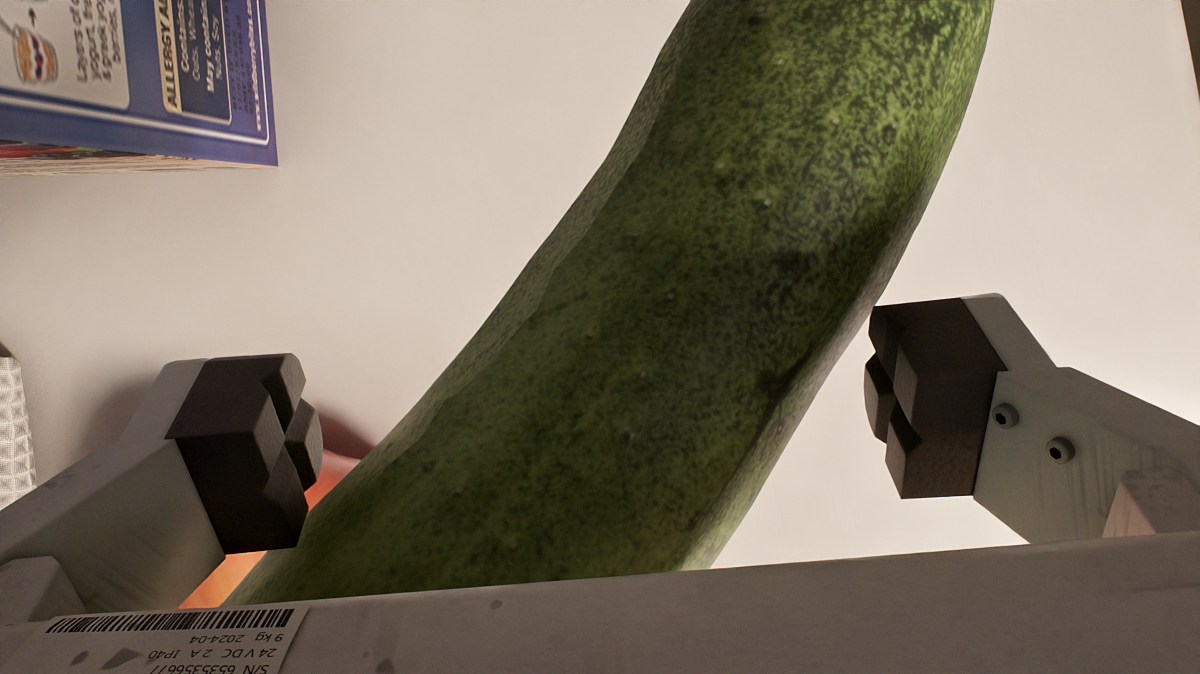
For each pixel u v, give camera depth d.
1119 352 0.299
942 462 0.105
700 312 0.104
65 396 0.308
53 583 0.082
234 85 0.263
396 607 0.067
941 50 0.109
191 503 0.102
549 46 0.289
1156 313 0.297
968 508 0.307
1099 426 0.089
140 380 0.306
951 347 0.102
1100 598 0.062
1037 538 0.101
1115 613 0.061
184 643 0.065
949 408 0.101
